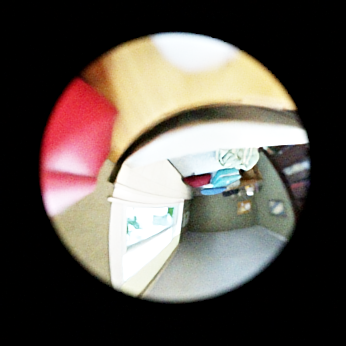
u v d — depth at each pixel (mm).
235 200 937
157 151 109
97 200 72
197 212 1378
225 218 829
